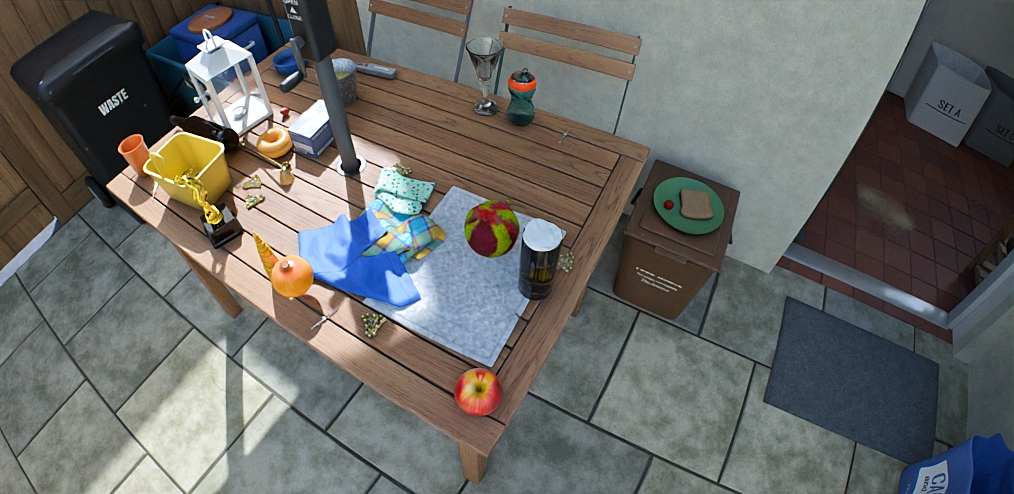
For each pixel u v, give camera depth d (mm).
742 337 1493
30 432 1459
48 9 1758
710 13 1194
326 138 1215
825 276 1586
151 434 1465
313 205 1104
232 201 1139
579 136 1170
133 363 1656
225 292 1671
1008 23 1554
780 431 1254
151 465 1390
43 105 1478
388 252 951
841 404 1250
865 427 1175
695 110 1425
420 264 966
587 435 1365
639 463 1282
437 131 1230
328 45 914
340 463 1383
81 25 1701
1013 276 996
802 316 1489
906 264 1542
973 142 1882
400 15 1664
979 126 1809
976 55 1824
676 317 1566
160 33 2310
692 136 1493
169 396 1561
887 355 1313
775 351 1434
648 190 1483
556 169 1106
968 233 1562
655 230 1370
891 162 1918
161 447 1434
